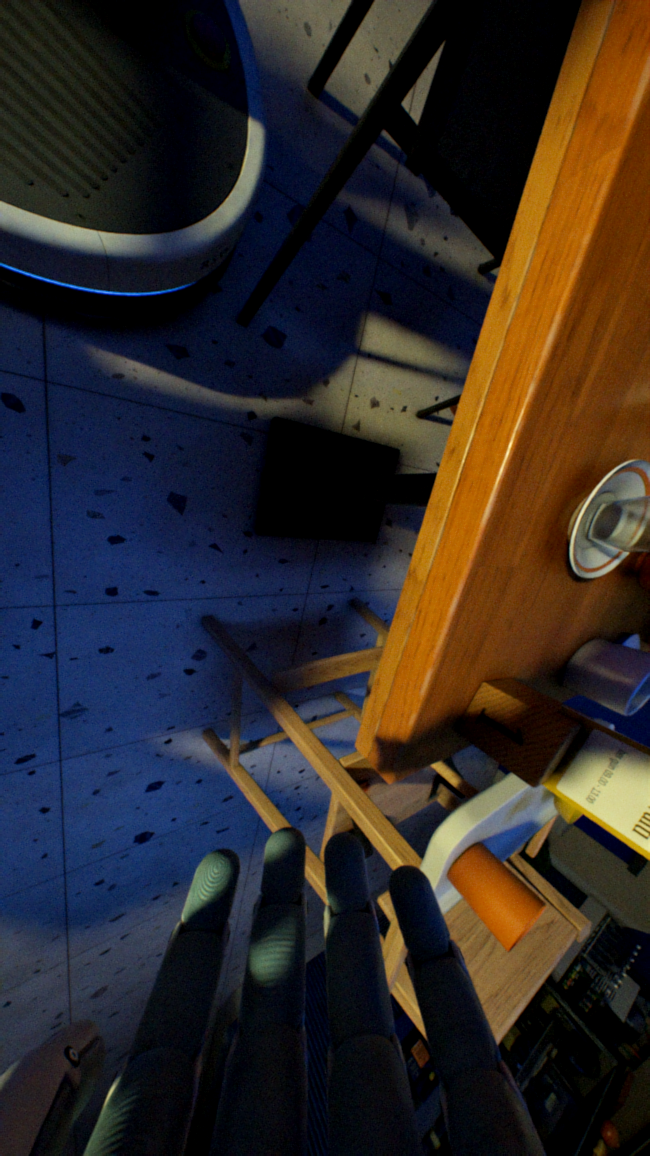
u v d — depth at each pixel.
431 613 0.208
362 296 0.799
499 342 0.174
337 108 0.645
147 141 0.375
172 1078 0.067
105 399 0.630
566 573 0.256
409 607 0.224
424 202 0.791
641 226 0.156
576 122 0.146
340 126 0.658
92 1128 1.576
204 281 0.544
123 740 0.912
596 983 2.126
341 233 0.727
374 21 0.626
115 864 1.057
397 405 0.960
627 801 0.189
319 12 0.584
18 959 1.003
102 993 1.255
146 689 0.890
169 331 0.641
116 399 0.638
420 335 0.915
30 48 0.316
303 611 1.066
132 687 0.868
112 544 0.725
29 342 0.555
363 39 0.627
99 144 0.359
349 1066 0.069
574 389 0.176
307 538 0.972
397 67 0.320
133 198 0.386
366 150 0.386
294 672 0.693
